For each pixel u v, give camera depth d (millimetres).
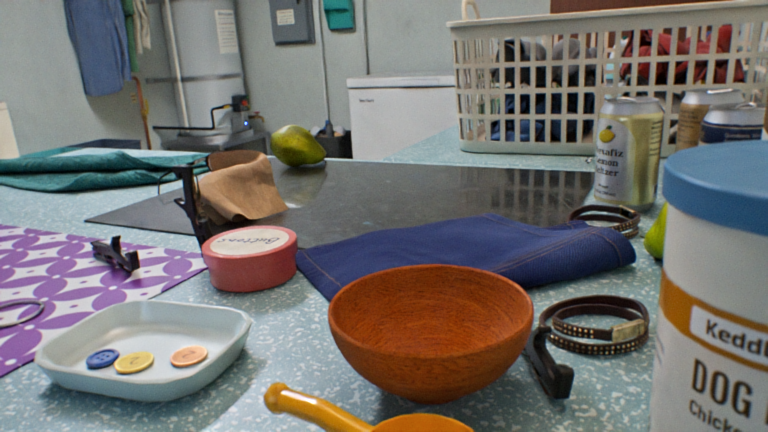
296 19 4344
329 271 524
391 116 3604
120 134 4235
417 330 390
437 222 643
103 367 396
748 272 196
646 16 836
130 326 447
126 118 4270
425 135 3537
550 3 3419
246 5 4603
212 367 361
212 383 375
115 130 4195
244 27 4671
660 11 821
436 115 3467
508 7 3713
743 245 196
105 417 347
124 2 3608
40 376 396
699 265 213
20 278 570
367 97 3641
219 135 4402
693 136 666
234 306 483
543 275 471
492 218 645
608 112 630
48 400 368
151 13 4392
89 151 1300
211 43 4220
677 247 226
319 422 286
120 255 566
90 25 3655
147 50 4387
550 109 936
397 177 869
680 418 234
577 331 379
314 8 4339
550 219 637
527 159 945
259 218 710
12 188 977
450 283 397
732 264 200
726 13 796
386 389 316
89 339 424
